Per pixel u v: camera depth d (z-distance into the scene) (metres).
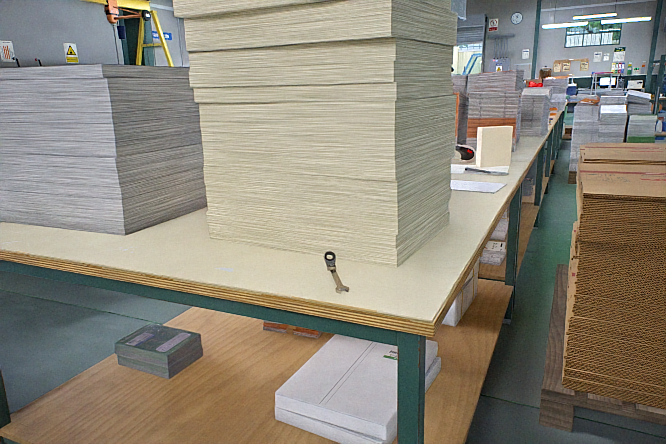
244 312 1.009
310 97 1.027
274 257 1.114
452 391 1.610
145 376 1.744
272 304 0.925
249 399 1.597
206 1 1.056
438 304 0.855
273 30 1.013
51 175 1.365
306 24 0.972
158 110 1.387
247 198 1.183
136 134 1.317
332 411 1.382
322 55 0.989
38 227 1.418
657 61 8.168
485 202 1.570
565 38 17.174
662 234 1.457
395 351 1.667
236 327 2.077
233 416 1.517
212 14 1.080
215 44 1.097
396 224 1.010
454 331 1.995
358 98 0.977
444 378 1.681
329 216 1.083
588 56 16.953
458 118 2.801
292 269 1.037
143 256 1.145
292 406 1.444
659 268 1.484
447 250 1.129
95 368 1.806
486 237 1.247
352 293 0.909
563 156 7.658
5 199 1.462
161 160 1.411
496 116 2.648
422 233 1.151
